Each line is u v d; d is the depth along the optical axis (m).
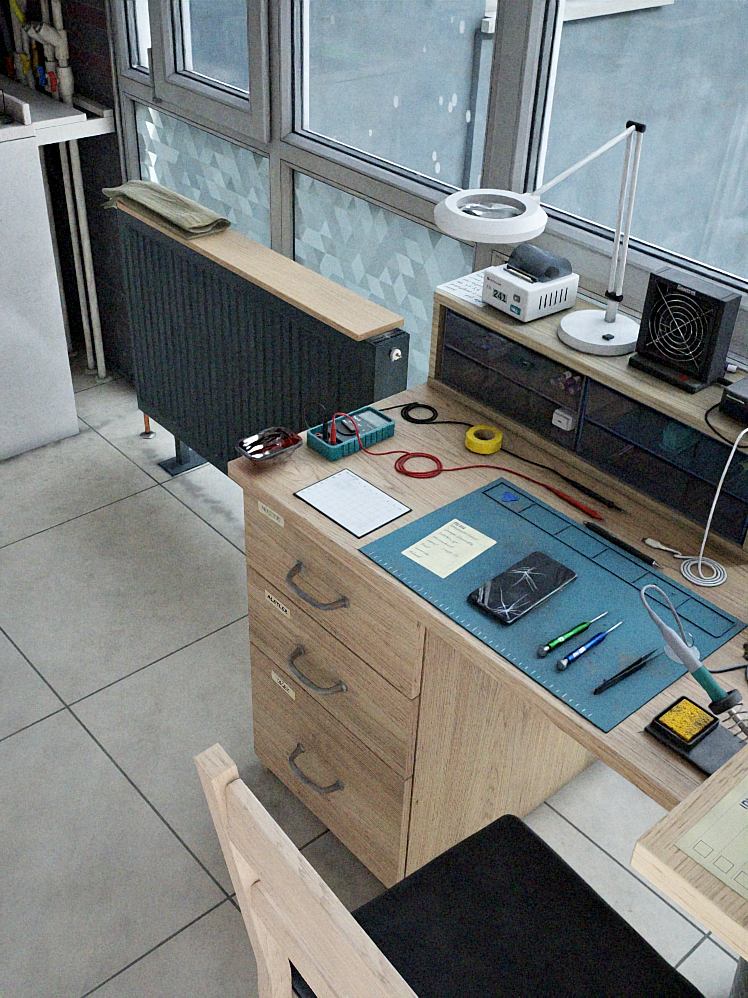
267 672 1.907
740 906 0.548
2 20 3.006
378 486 1.649
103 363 3.383
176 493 2.914
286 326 2.292
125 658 2.381
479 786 1.859
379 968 0.884
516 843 1.485
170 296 2.649
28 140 2.642
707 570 1.506
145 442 3.121
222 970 1.781
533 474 1.693
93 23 2.779
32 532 2.747
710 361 1.527
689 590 1.464
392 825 1.752
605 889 1.938
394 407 1.831
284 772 2.010
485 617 1.402
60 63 2.857
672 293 1.583
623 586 1.466
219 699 2.289
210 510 2.855
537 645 1.362
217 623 2.488
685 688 1.311
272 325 2.339
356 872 1.948
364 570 1.493
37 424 3.040
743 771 0.622
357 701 1.689
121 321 3.294
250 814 1.008
